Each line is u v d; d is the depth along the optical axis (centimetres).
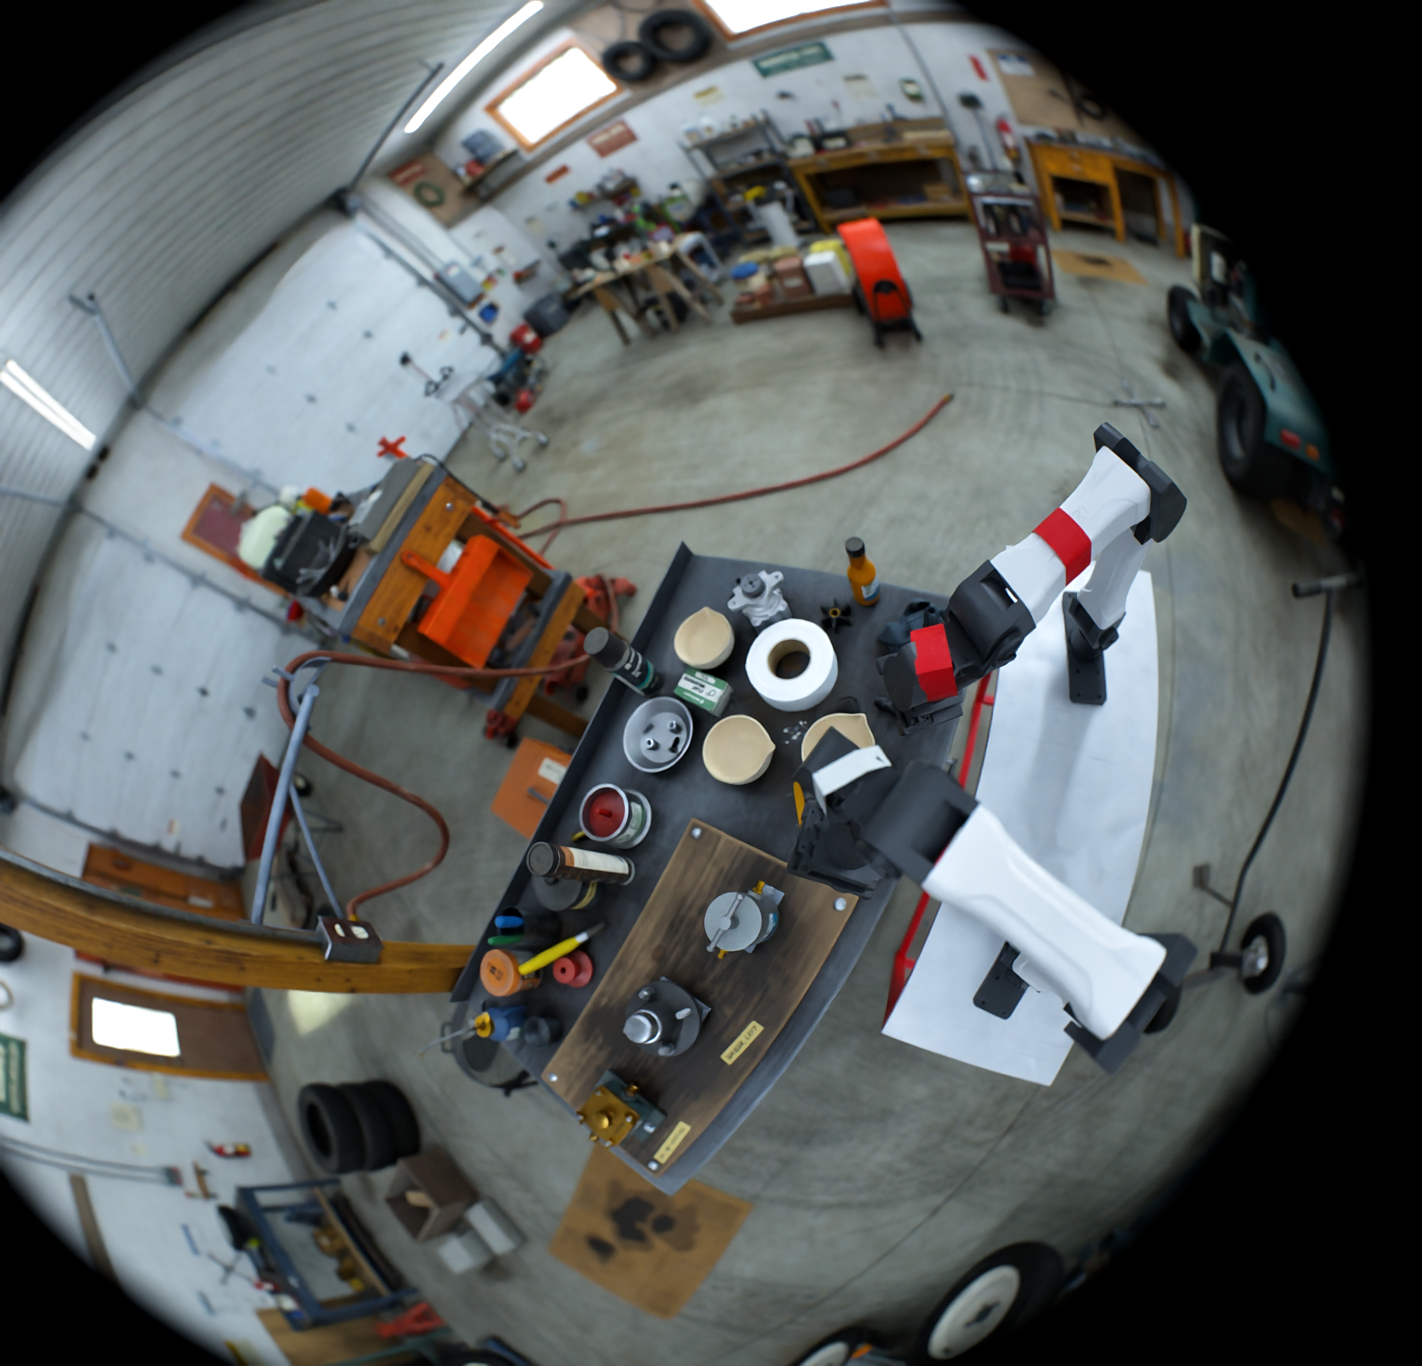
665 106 220.0
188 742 391.2
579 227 435.0
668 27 112.3
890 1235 56.3
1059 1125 47.2
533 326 527.2
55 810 268.1
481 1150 151.2
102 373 168.8
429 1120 173.9
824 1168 85.5
